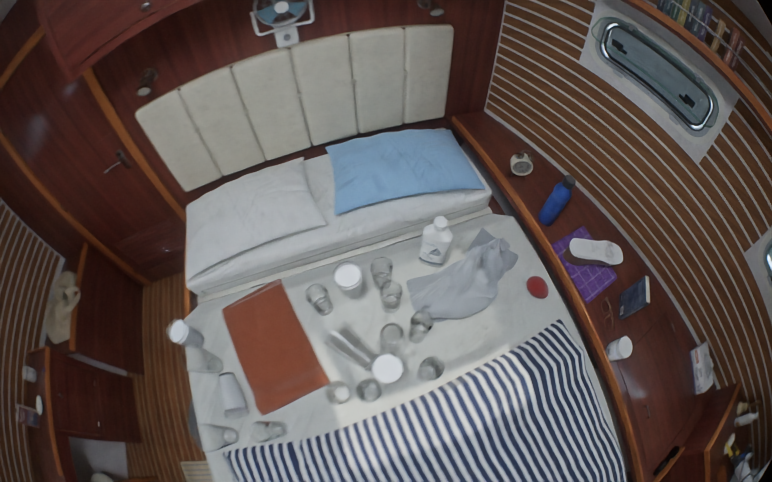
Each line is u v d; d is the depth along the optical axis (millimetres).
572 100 921
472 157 1594
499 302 885
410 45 965
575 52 764
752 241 316
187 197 1246
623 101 701
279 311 893
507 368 732
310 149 1318
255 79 887
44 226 823
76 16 233
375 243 1181
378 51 955
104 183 920
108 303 1194
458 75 1194
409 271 959
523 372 706
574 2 610
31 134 472
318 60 916
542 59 923
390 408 737
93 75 535
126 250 1320
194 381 766
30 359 588
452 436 636
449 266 880
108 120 721
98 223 1059
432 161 1081
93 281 1098
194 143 991
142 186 1058
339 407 742
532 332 822
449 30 935
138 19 376
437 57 1040
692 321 682
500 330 837
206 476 1018
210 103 885
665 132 591
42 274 847
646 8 329
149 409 1195
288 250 1033
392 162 1080
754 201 280
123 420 1008
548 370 685
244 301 912
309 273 1062
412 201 1115
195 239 963
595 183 1027
